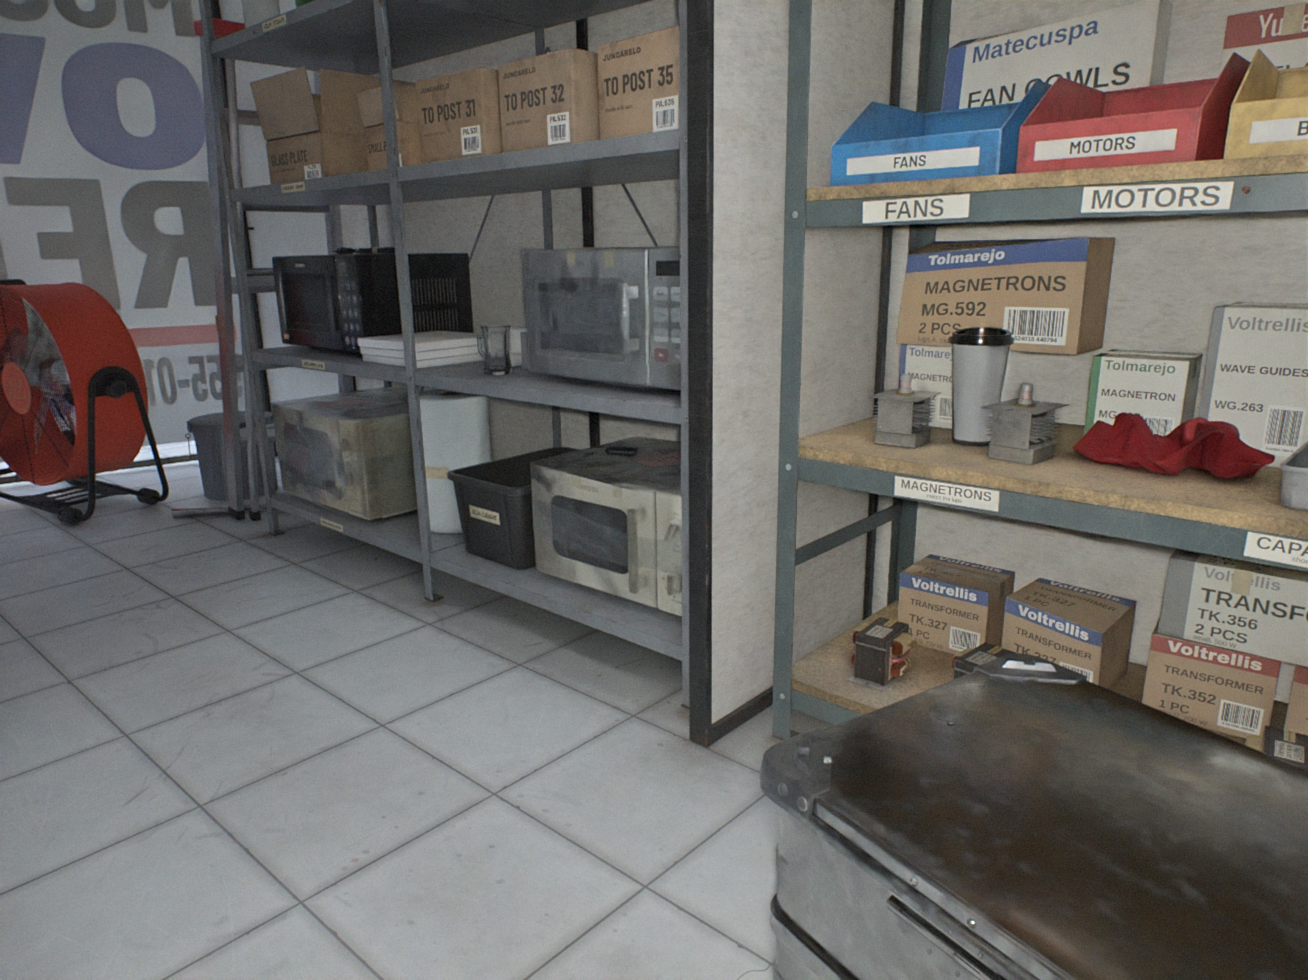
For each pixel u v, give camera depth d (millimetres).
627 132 1568
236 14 3247
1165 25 1284
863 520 1650
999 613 1564
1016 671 1004
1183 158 1004
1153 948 609
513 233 2419
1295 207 915
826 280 1562
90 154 3283
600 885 1187
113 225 3368
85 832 1316
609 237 2185
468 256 2458
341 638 1971
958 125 1450
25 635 2016
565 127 1636
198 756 1512
